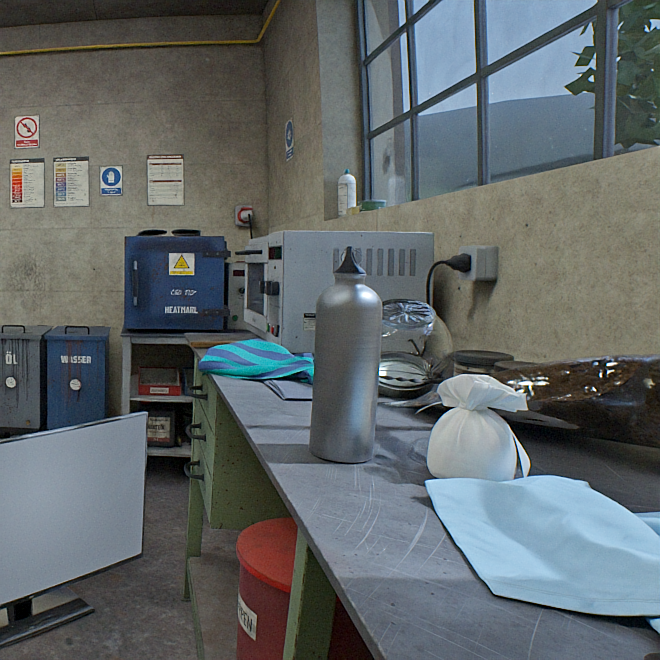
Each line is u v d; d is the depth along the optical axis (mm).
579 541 352
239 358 1112
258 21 3018
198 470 1521
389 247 1161
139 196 3227
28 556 1640
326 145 2098
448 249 1194
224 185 3130
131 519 1859
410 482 508
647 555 319
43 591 1676
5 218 3387
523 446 586
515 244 949
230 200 3130
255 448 650
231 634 1301
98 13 3097
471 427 489
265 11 2924
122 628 1583
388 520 432
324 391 585
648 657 235
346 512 454
